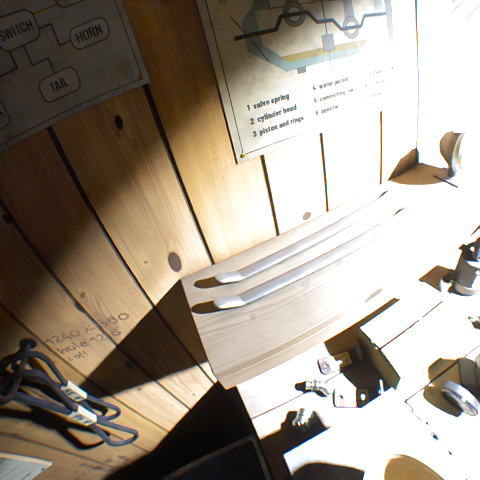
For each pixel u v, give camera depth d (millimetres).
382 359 623
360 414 476
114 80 381
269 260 551
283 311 458
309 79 481
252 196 552
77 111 380
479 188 550
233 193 534
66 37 330
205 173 497
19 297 470
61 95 362
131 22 356
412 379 622
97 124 400
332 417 606
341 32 460
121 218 478
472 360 605
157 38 378
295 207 602
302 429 594
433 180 621
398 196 613
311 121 521
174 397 805
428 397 580
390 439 432
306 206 612
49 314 510
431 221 522
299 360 773
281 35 430
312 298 464
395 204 595
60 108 369
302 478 419
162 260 544
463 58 601
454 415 546
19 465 690
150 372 698
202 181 502
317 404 646
